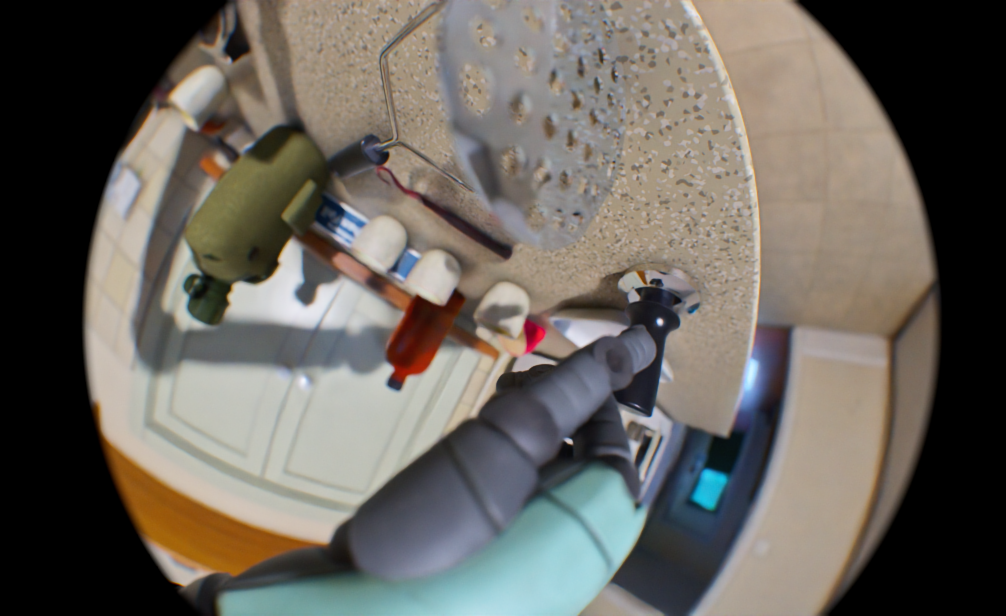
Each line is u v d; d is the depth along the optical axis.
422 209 0.216
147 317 0.162
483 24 0.052
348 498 0.490
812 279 0.676
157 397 0.180
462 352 0.658
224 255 0.118
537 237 0.057
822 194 0.392
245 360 0.350
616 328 0.248
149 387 0.161
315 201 0.195
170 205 0.172
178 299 0.226
